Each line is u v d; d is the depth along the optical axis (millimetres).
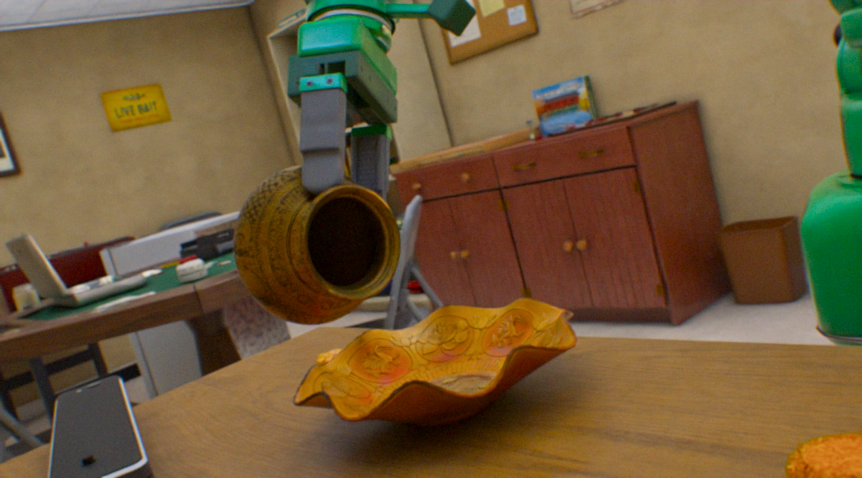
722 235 2981
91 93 4691
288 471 568
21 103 4440
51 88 4548
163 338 3129
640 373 574
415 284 4476
